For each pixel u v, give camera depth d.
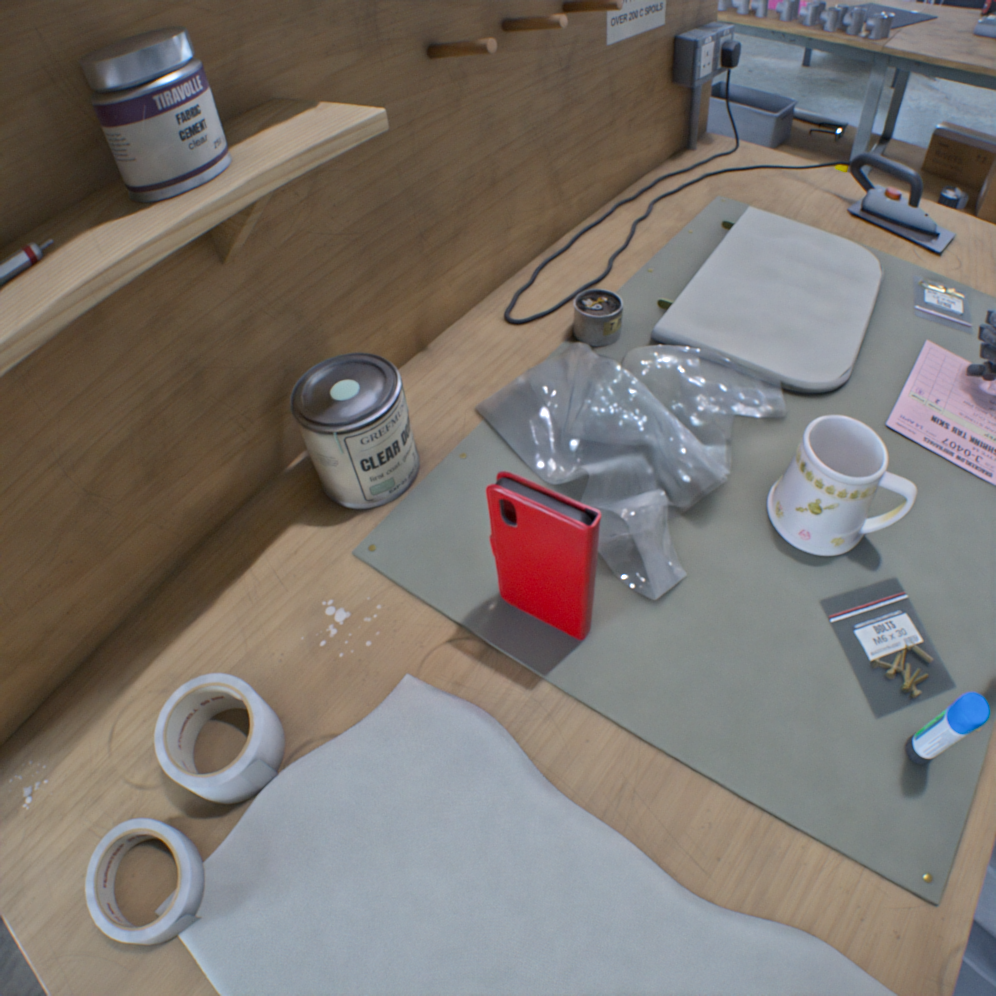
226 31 0.419
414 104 0.615
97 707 0.548
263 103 0.480
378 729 0.527
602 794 0.482
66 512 0.503
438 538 0.639
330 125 0.418
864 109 1.990
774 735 0.493
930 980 0.367
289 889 0.446
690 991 0.384
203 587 0.626
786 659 0.533
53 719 0.541
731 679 0.527
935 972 0.369
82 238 0.352
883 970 0.375
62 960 0.409
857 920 0.398
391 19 0.533
